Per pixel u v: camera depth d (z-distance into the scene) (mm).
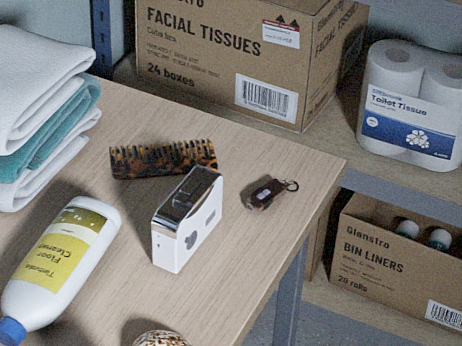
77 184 1334
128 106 1459
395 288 2057
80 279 1163
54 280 1142
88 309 1178
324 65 1850
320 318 2116
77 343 1140
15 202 1290
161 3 1853
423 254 1960
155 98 1475
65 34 1835
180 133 1418
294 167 1374
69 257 1164
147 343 1095
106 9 1842
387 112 1777
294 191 1336
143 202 1314
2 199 1269
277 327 1593
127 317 1171
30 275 1148
